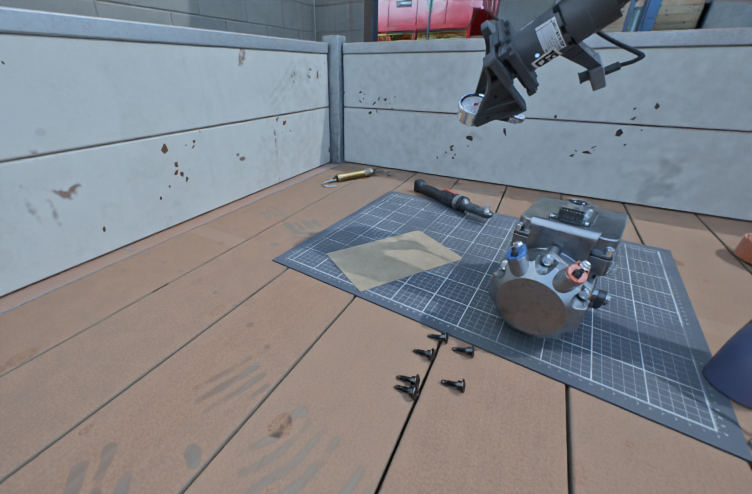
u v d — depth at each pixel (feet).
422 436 1.002
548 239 1.297
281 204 2.707
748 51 2.082
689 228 2.311
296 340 1.354
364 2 8.822
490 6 25.360
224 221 2.405
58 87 1.596
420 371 1.217
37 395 1.125
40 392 1.136
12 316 1.483
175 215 2.294
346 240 2.123
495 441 0.989
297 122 3.207
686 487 0.881
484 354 1.289
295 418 1.053
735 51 2.108
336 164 3.837
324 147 3.713
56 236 1.724
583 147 2.705
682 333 1.381
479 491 0.872
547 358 1.261
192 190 2.366
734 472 0.914
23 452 0.958
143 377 1.192
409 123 3.341
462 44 2.825
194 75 2.183
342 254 1.954
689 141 2.380
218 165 2.513
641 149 2.530
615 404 1.091
